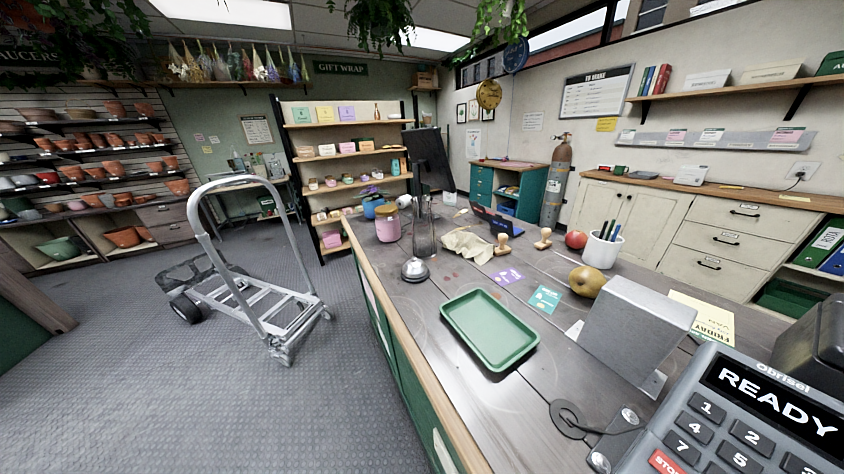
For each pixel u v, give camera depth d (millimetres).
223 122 2783
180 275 2047
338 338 1332
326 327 1417
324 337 1340
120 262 2342
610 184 1733
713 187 1276
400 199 1073
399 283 550
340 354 1224
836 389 193
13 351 1136
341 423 894
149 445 803
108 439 816
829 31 915
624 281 305
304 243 2641
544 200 2509
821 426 120
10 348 1128
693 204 1312
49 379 1053
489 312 439
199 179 2869
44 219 1947
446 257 656
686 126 1456
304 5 1874
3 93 1795
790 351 251
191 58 2033
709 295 427
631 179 1578
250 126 2949
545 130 2466
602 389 284
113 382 1047
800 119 1049
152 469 734
